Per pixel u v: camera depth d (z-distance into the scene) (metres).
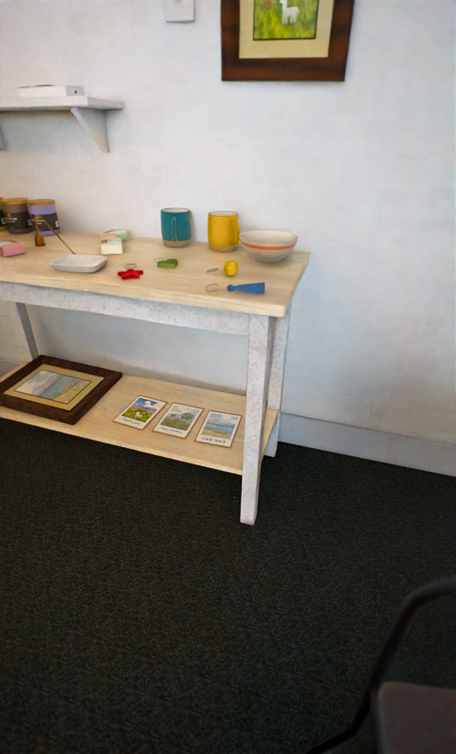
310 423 1.410
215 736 0.746
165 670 0.842
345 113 0.923
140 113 1.050
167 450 1.126
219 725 0.761
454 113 0.863
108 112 1.072
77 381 1.394
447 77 0.834
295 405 1.407
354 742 0.741
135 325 1.425
